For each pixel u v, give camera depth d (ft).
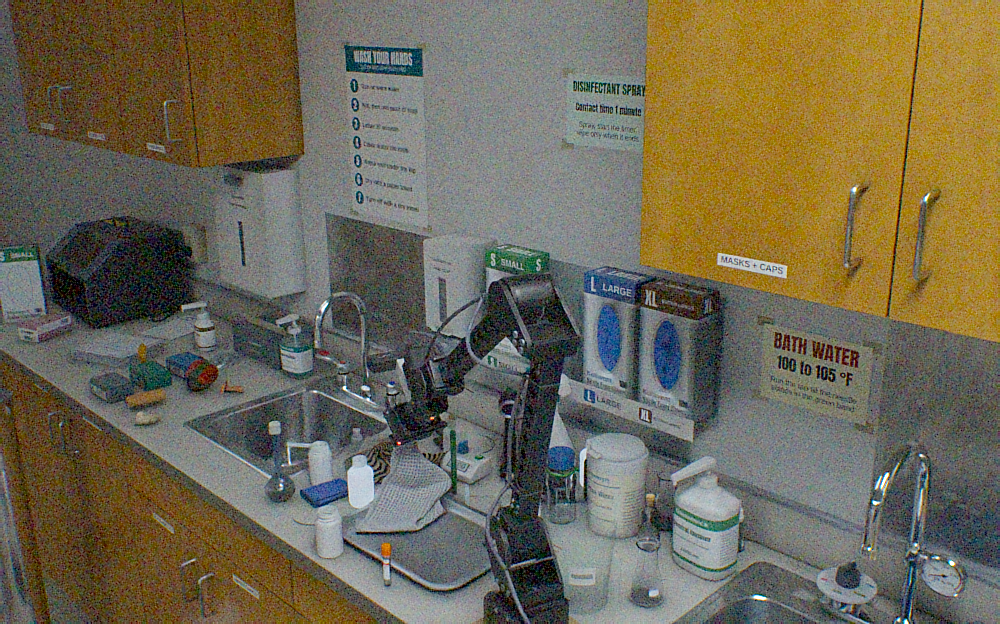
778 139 4.041
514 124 6.622
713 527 5.322
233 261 9.115
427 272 7.045
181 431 7.452
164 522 7.540
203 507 6.944
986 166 3.477
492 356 6.867
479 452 7.041
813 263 4.046
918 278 3.631
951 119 3.529
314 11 7.994
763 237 4.190
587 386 6.258
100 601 9.129
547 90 6.341
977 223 3.541
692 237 4.456
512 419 4.531
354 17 7.631
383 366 5.957
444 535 5.911
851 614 5.032
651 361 5.866
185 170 10.232
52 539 9.833
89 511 8.800
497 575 4.835
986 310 3.584
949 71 3.499
